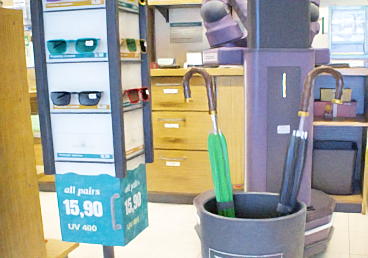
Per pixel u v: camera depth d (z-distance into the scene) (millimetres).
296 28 1860
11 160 1518
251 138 1933
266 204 1479
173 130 2810
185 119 2775
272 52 1851
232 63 1928
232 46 2021
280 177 1981
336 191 2791
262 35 1844
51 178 3198
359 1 2884
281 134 1937
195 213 2261
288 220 1246
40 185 3290
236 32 2029
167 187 2908
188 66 2848
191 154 2821
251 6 1827
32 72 3512
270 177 1974
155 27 3218
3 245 1494
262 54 1847
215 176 1406
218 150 1384
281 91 1893
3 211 1489
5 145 1485
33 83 3532
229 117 2715
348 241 2305
